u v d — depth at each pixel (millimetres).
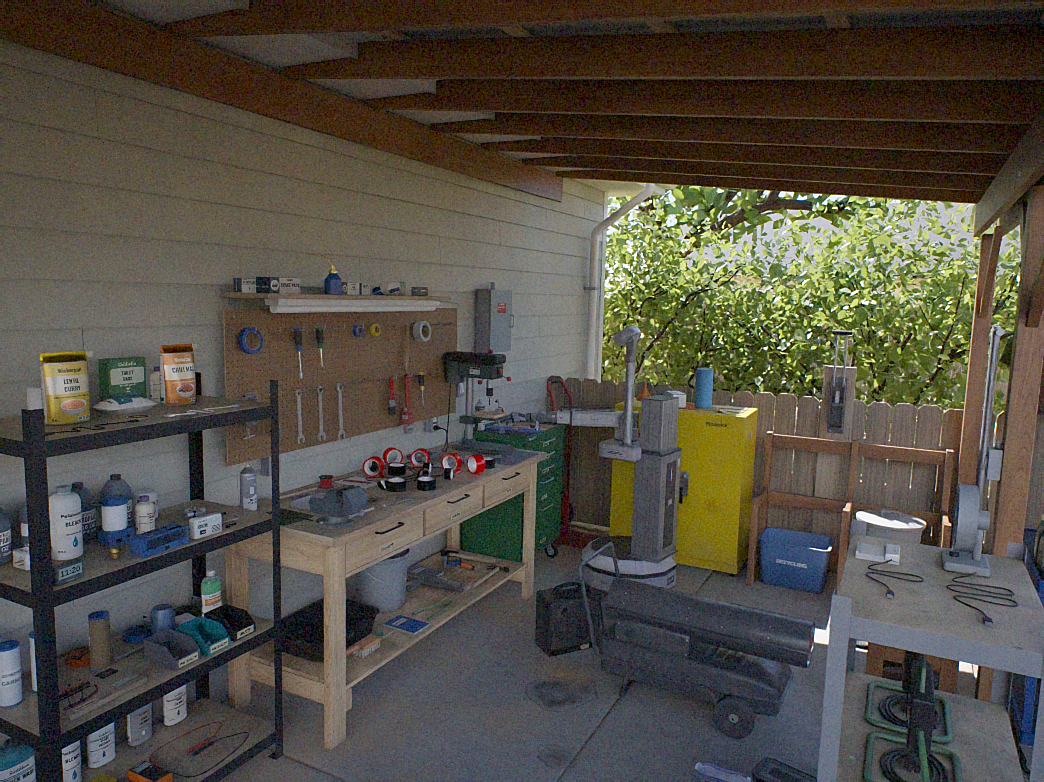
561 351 6283
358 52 3090
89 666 2550
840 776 1667
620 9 1998
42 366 2246
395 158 4097
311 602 3783
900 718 1907
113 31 2566
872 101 2769
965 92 2636
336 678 3015
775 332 8048
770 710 3174
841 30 2279
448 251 4642
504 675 3657
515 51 2772
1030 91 2551
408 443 4427
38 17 2348
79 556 2383
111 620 2806
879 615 1562
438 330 4505
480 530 4910
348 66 3120
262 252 3322
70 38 2440
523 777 2888
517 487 4334
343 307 3472
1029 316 2670
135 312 2792
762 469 5367
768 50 2378
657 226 7802
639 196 6306
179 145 2899
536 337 5859
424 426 4552
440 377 4566
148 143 2781
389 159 4050
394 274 4176
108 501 2471
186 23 2723
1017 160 2809
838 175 4416
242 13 2597
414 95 3662
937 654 1488
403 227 4207
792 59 2349
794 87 2885
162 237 2863
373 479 3776
